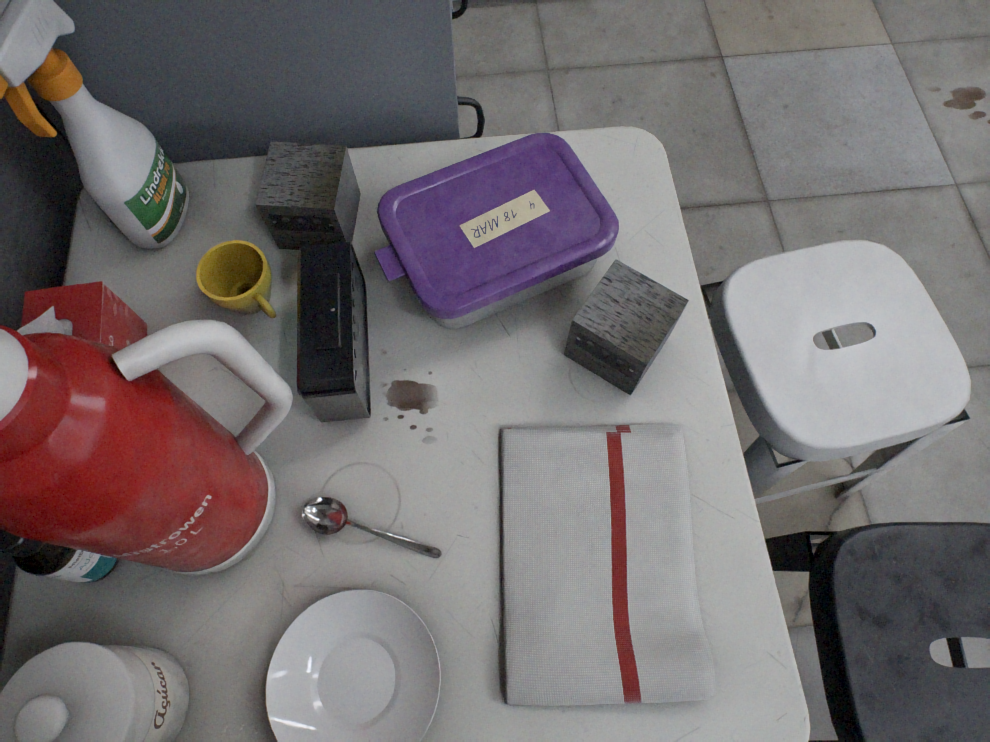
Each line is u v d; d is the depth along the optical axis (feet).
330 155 1.926
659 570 1.679
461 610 1.665
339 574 1.697
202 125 2.232
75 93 1.625
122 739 1.296
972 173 5.151
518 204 1.897
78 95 1.634
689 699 1.544
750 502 1.771
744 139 5.274
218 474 1.392
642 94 5.451
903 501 4.169
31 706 1.246
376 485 1.786
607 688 1.550
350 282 1.737
